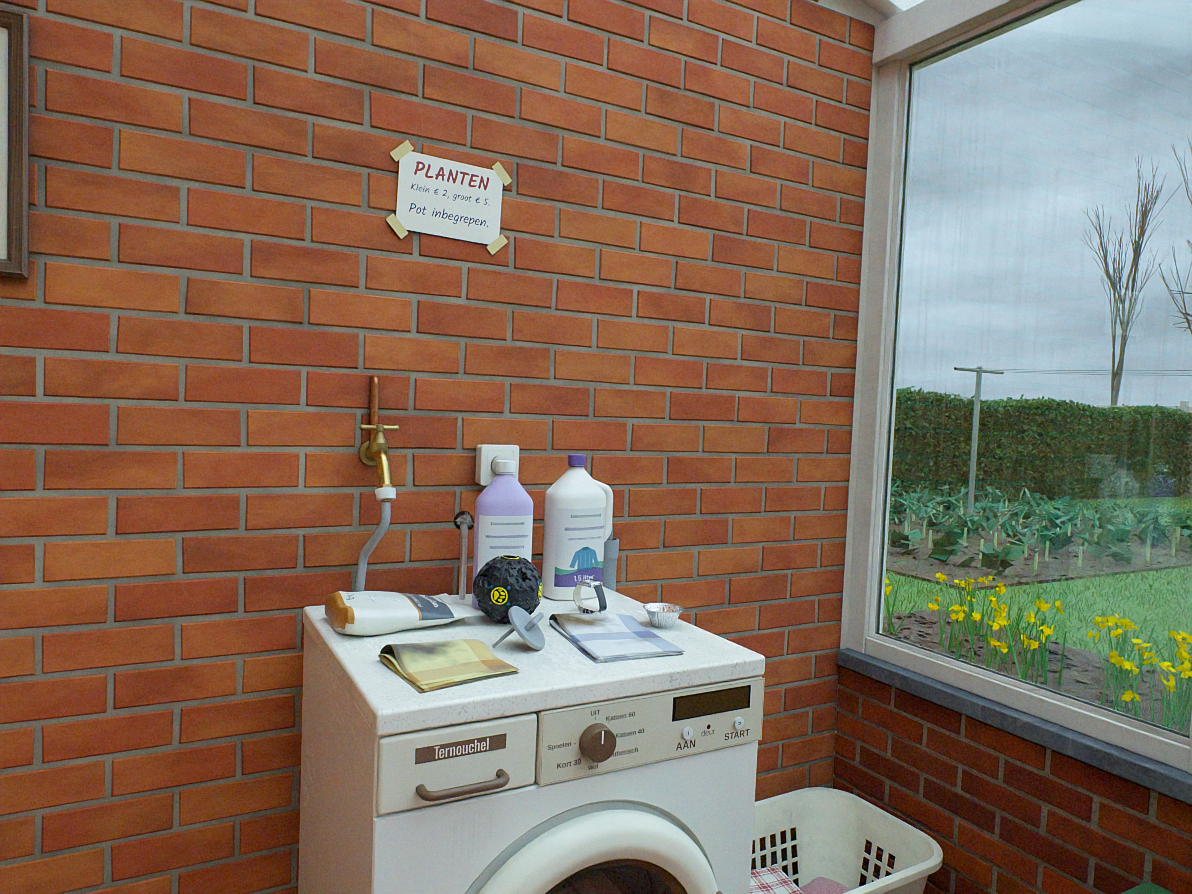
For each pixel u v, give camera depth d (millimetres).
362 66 1486
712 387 1918
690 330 1876
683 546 1910
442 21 1553
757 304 1968
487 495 1447
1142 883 1517
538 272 1685
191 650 1410
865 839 1980
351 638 1250
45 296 1277
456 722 1007
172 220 1356
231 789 1457
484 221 1615
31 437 1279
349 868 1085
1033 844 1699
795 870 2150
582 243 1731
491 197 1619
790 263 2009
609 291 1766
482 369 1636
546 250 1688
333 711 1191
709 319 1902
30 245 1263
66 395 1299
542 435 1709
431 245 1570
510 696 1040
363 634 1249
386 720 963
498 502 1443
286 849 1513
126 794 1377
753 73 1918
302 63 1437
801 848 2028
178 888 1426
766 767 2078
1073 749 1616
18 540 1282
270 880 1500
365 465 1536
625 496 1823
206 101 1368
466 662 1128
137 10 1312
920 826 1954
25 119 1232
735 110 1899
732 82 1889
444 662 1125
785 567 2065
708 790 1215
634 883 1440
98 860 1363
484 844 1042
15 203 1234
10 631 1285
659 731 1159
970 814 1831
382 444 1478
